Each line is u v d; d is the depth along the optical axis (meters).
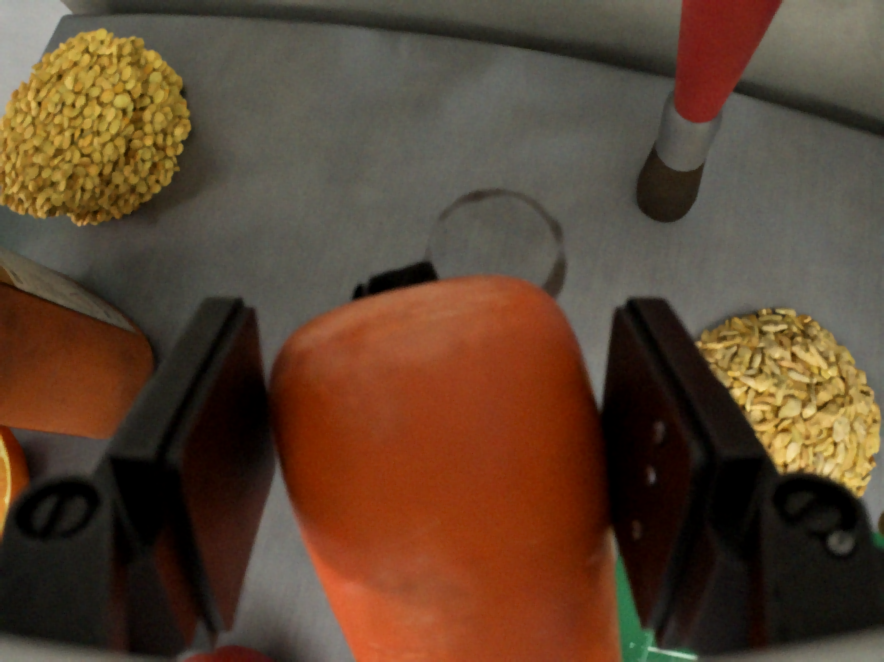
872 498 0.230
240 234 0.293
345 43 0.305
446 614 0.084
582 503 0.091
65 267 0.306
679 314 0.257
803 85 0.264
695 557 0.070
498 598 0.084
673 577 0.075
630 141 0.274
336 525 0.087
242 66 0.312
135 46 0.296
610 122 0.277
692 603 0.070
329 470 0.087
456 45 0.296
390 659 0.088
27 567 0.052
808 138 0.262
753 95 0.287
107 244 0.304
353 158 0.292
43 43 0.446
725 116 0.270
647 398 0.084
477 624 0.084
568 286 0.266
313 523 0.091
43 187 0.265
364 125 0.294
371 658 0.091
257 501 0.098
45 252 0.310
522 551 0.085
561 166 0.276
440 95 0.291
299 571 0.260
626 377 0.093
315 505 0.090
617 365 0.098
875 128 0.272
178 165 0.306
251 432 0.096
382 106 0.295
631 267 0.264
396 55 0.299
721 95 0.174
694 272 0.259
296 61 0.307
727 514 0.068
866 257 0.249
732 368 0.234
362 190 0.288
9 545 0.054
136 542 0.064
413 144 0.288
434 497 0.083
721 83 0.166
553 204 0.274
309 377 0.089
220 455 0.081
